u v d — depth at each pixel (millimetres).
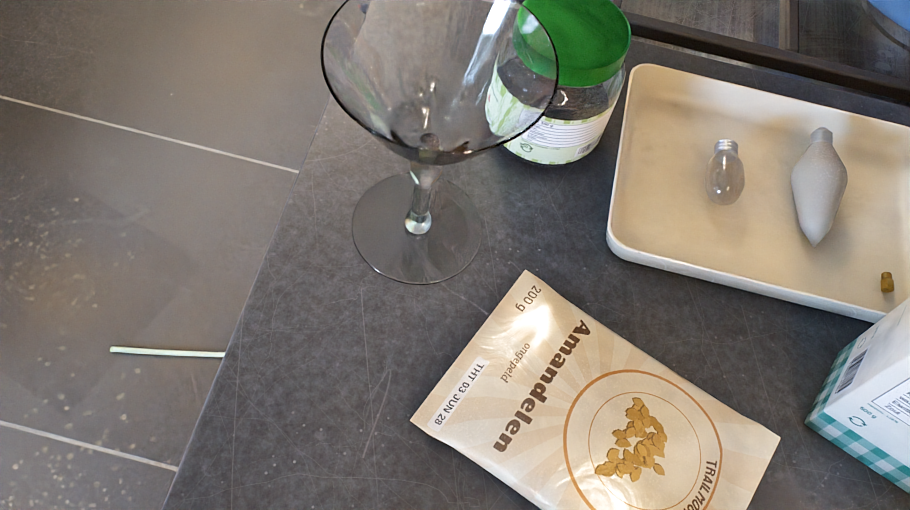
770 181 527
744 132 546
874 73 589
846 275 496
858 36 666
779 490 424
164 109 1633
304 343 439
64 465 1264
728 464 408
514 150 505
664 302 475
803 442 439
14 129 1572
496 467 395
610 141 533
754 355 463
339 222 480
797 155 541
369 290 459
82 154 1558
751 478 410
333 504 397
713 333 468
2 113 1588
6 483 1242
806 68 590
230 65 1709
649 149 530
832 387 436
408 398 429
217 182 1558
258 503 394
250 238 1503
